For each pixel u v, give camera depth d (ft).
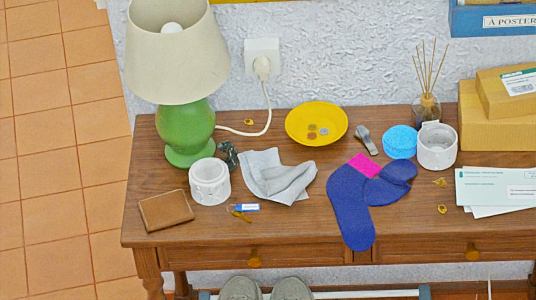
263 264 9.340
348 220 9.027
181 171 9.505
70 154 13.518
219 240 9.028
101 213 12.885
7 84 14.385
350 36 9.451
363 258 9.280
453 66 9.655
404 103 9.947
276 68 9.511
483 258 9.270
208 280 11.620
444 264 11.402
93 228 12.747
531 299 11.384
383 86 9.817
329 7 9.251
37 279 12.327
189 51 8.528
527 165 9.309
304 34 9.443
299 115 9.762
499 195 9.068
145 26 9.081
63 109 14.027
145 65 8.613
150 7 8.955
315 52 9.572
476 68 9.667
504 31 9.095
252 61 9.463
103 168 13.338
